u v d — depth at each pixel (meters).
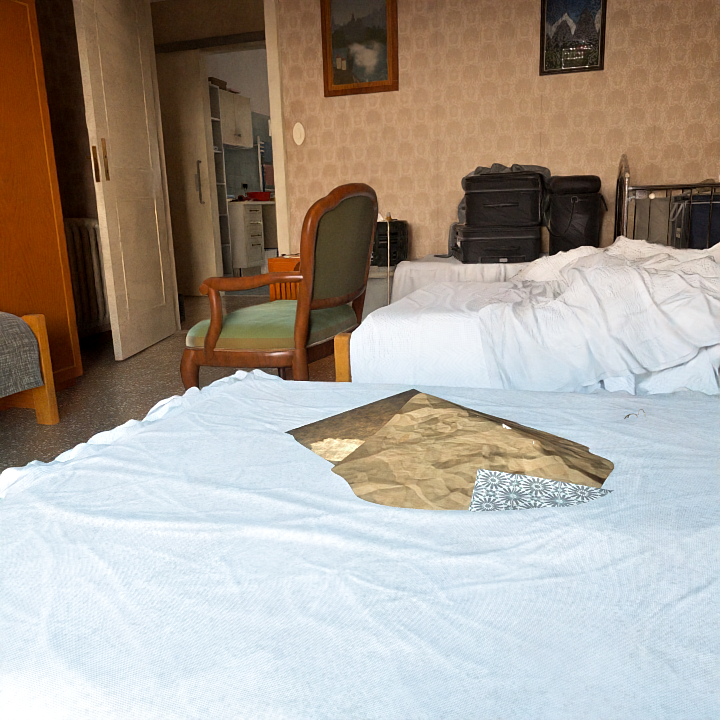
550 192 3.283
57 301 2.823
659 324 1.550
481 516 0.588
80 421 2.460
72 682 0.410
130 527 0.607
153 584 0.513
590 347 1.572
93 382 3.039
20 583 0.525
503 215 2.929
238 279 1.890
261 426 0.882
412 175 3.564
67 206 3.660
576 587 0.481
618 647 0.419
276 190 3.788
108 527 0.610
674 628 0.430
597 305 1.595
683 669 0.397
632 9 3.073
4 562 0.558
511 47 3.271
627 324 1.558
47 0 3.469
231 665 0.417
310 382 1.108
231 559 0.545
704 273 1.784
